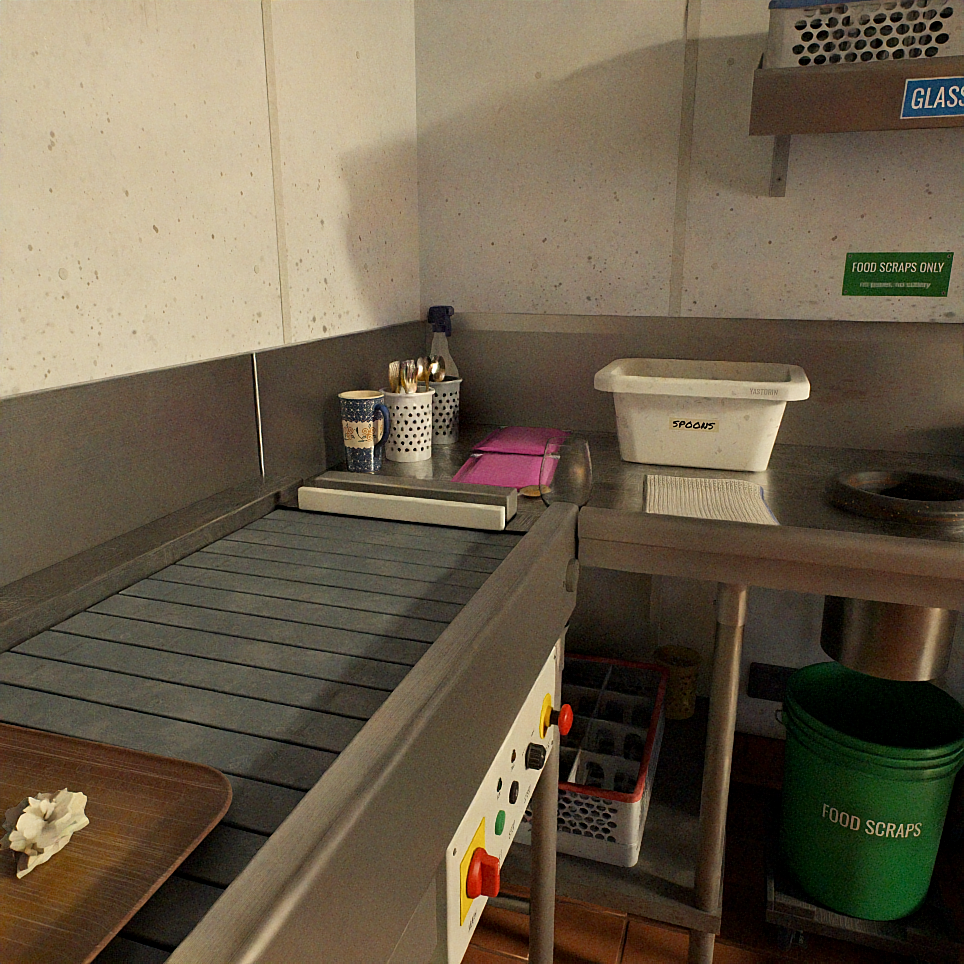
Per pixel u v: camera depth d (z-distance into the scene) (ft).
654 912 4.479
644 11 5.523
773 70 3.826
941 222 5.292
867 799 4.517
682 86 5.567
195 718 2.272
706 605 6.467
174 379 3.748
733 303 5.821
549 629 3.517
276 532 3.815
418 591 3.132
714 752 4.136
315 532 3.801
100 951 1.445
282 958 1.504
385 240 5.877
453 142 6.159
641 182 5.808
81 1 3.156
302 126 4.710
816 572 3.589
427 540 3.694
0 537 2.936
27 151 2.984
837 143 5.363
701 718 6.224
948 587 3.431
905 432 5.610
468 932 2.677
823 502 4.482
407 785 2.042
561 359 6.246
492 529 3.765
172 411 3.754
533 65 5.836
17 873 1.661
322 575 3.289
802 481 4.899
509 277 6.290
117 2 3.327
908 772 4.413
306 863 1.610
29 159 2.995
